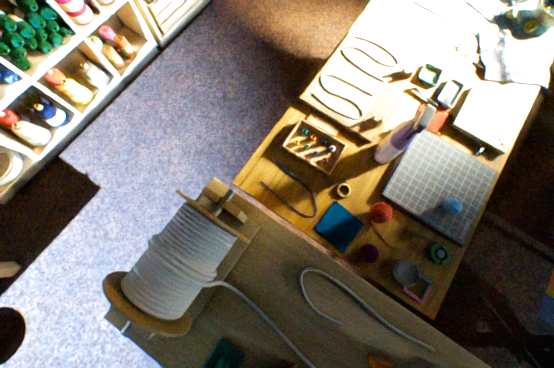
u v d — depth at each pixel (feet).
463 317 4.650
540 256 4.978
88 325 4.498
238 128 5.600
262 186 2.760
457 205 2.515
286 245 2.214
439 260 2.521
